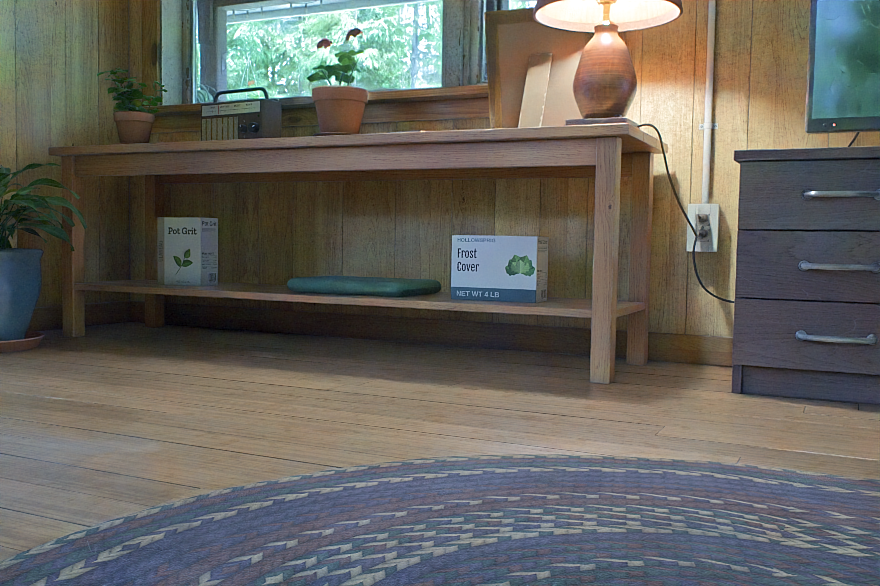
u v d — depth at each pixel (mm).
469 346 2531
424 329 2591
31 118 2703
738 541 891
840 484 1116
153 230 2888
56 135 2789
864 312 1700
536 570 803
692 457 1269
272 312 2823
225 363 2124
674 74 2259
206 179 2805
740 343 1802
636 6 2101
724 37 2203
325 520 936
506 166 2001
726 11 2198
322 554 833
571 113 2258
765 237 1771
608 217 1895
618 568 812
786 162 1748
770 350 1777
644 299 2205
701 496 1048
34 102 2710
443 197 2557
